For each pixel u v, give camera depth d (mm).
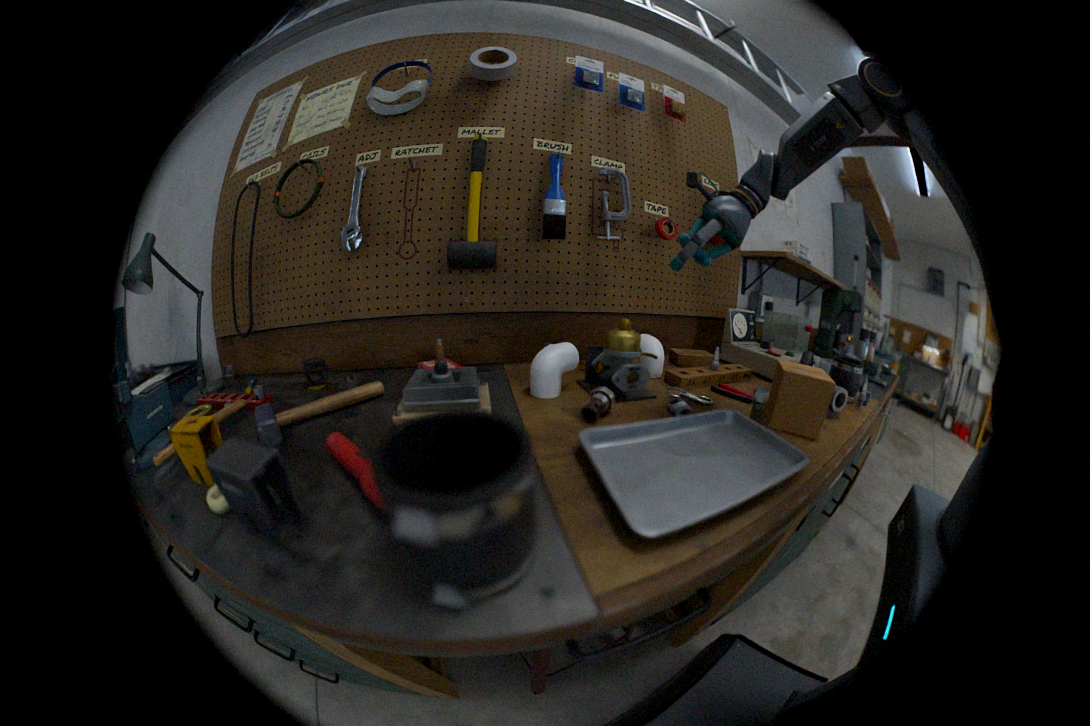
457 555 119
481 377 587
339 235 469
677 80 536
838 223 981
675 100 514
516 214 578
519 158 536
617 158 592
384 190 472
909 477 735
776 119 722
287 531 136
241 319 411
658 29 409
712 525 202
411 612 115
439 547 115
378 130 410
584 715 299
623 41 485
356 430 333
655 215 666
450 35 334
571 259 643
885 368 687
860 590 329
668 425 367
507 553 136
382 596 120
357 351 577
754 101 666
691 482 262
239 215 319
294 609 71
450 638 103
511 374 614
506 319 665
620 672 462
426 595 133
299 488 194
